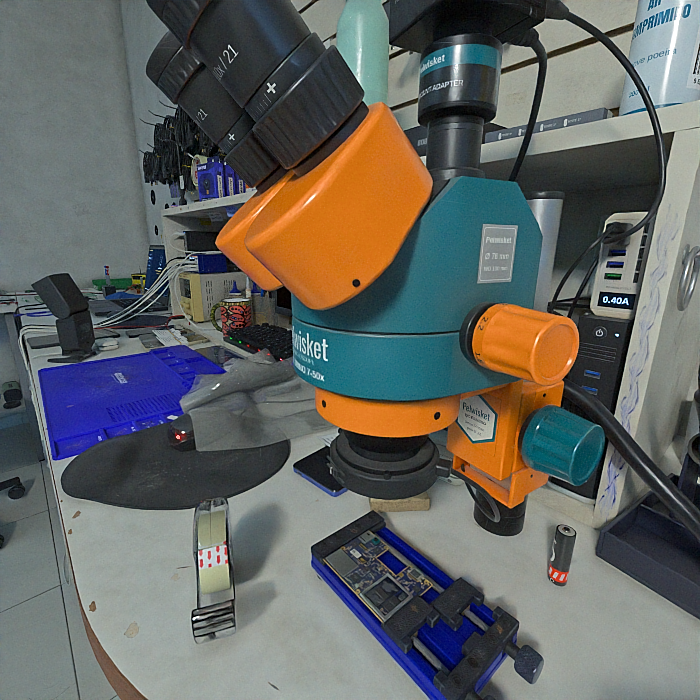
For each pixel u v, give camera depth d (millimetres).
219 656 252
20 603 1113
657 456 459
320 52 140
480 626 257
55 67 1986
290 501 404
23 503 1537
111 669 250
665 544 339
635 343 318
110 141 2202
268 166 203
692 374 528
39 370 796
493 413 304
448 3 192
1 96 1879
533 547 345
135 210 2354
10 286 2045
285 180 201
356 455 250
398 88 799
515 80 625
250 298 1142
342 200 136
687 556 326
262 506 396
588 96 555
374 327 184
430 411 213
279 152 157
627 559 310
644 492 424
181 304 1221
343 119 144
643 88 251
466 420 329
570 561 299
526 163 391
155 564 323
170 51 172
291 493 417
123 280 2373
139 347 994
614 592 301
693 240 321
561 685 237
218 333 1076
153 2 127
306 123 142
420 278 176
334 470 249
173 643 260
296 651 255
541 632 269
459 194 170
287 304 1029
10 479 1531
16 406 1942
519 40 252
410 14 211
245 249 211
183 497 401
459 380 199
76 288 880
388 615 255
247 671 243
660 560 322
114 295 1812
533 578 313
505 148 371
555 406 303
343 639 263
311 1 951
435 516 384
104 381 740
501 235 187
